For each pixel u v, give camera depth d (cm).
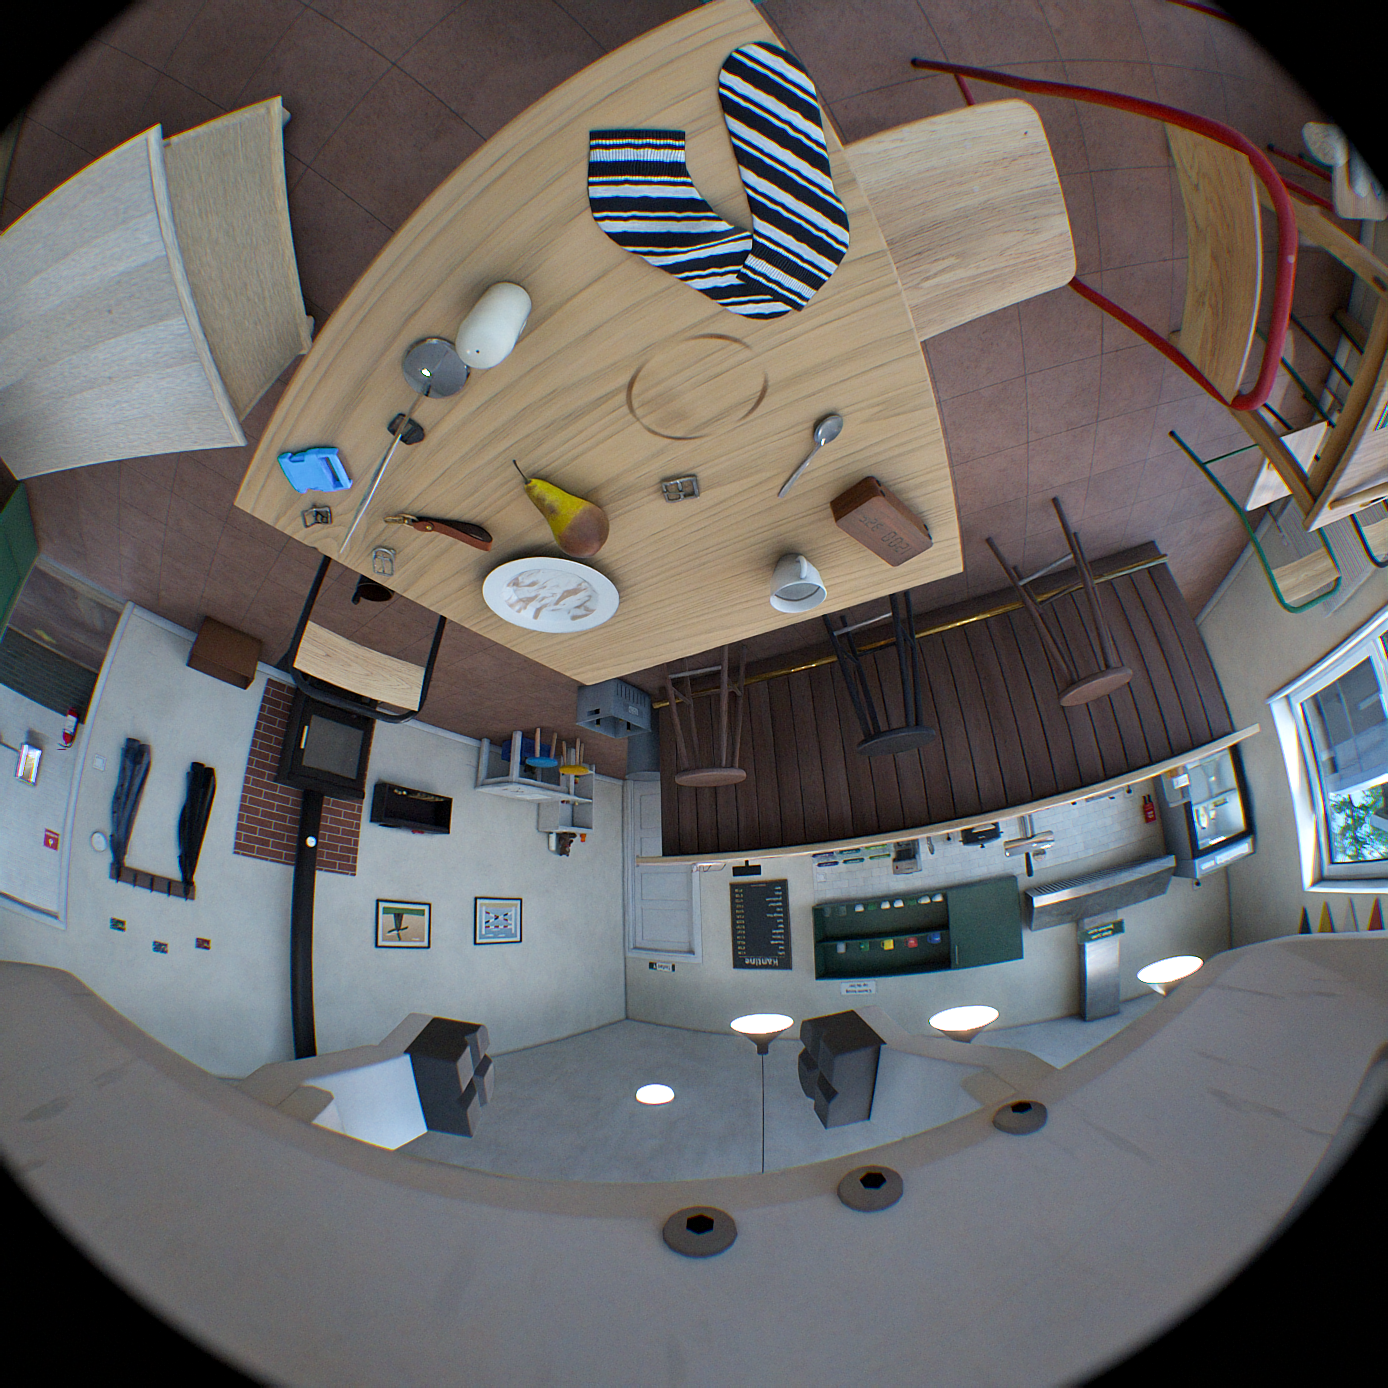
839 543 63.7
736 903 438.7
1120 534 160.3
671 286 32.2
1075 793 141.9
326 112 35.5
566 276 30.8
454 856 354.4
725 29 12.3
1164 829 235.3
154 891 147.6
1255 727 95.8
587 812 476.7
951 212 39.7
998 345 95.2
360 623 221.0
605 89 16.7
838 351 37.5
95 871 116.2
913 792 198.3
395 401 39.6
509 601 72.4
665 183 23.8
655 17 32.1
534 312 33.5
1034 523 161.0
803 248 28.4
